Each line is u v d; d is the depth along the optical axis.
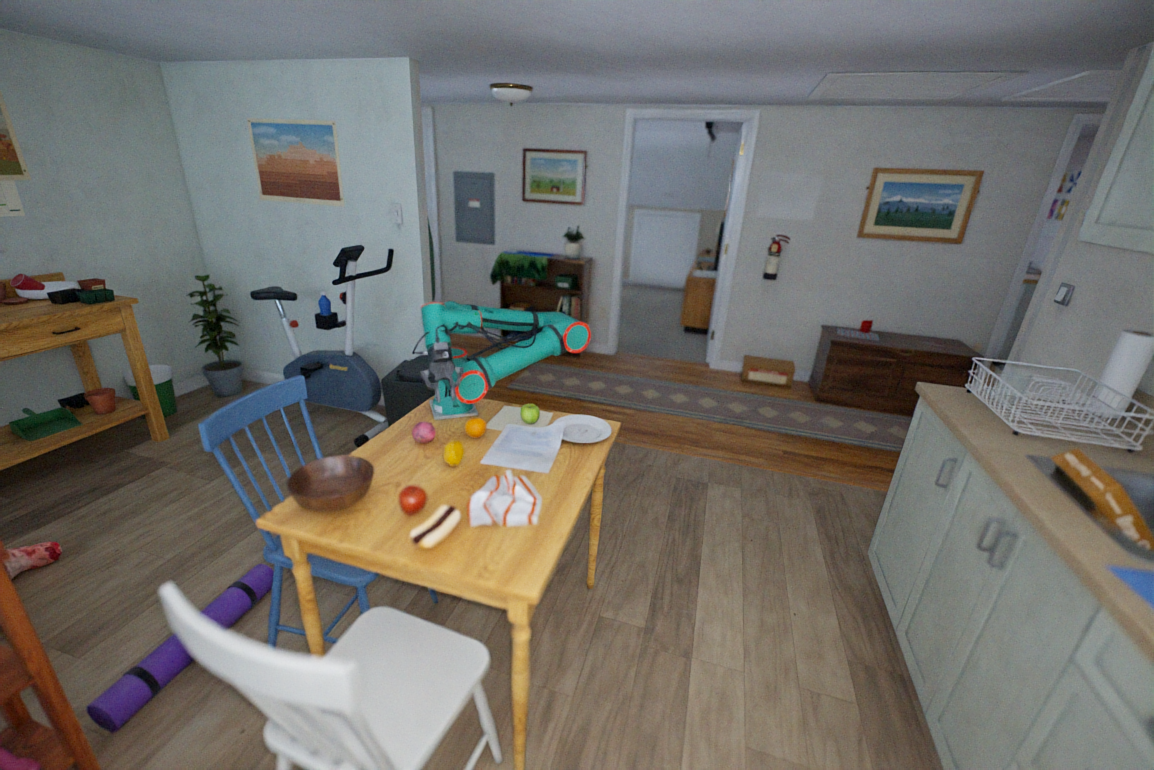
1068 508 1.194
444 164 4.776
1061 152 3.455
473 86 3.627
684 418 3.681
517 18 1.983
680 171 6.912
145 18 2.230
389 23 2.134
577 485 1.483
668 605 2.057
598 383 4.225
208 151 3.366
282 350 3.791
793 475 3.020
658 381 4.325
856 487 2.928
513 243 4.848
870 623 2.016
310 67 2.955
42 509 2.443
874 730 1.618
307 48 2.668
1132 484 1.348
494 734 1.417
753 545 2.420
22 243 2.741
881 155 3.766
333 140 3.071
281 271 3.536
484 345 5.031
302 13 2.048
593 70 2.891
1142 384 1.717
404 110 2.880
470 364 1.722
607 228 4.539
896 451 3.350
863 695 1.728
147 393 2.948
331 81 2.947
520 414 1.822
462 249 5.025
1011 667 1.222
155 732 1.519
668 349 5.163
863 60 2.387
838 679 1.780
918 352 3.710
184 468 2.817
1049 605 1.131
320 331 3.620
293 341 3.282
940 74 2.542
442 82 3.520
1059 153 3.471
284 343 3.760
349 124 3.007
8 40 2.572
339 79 2.929
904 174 3.754
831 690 1.740
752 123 3.927
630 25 2.007
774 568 2.281
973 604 1.402
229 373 3.617
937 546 1.647
